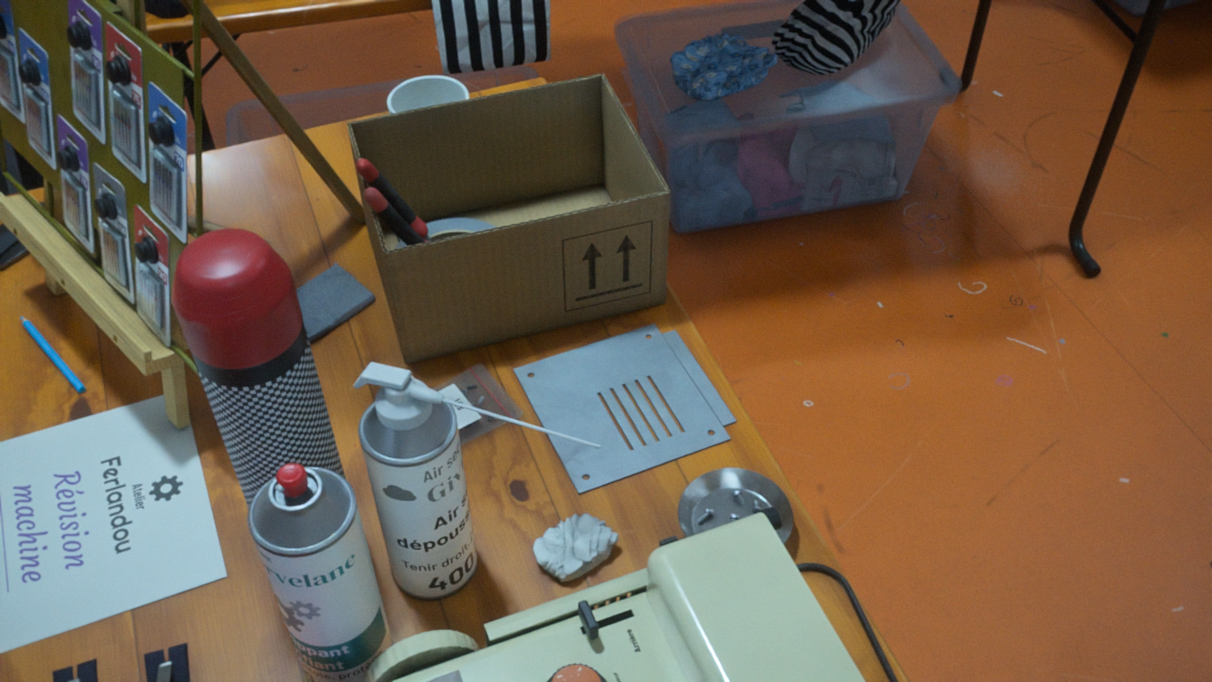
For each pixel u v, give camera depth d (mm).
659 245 1076
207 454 1014
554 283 1069
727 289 2239
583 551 921
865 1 2248
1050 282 2243
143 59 838
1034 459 1957
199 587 924
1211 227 2345
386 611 908
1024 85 2682
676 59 2181
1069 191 2425
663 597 746
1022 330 2158
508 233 1011
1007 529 1863
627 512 969
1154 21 1947
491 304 1063
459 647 793
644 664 757
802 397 2054
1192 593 1781
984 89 2673
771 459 1005
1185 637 1731
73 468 1005
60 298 1147
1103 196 2413
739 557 754
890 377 2083
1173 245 2310
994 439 1986
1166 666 1700
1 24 997
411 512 832
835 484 1926
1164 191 2422
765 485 964
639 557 939
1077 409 2029
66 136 980
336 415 1042
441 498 832
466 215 1218
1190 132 2556
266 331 754
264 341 758
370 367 788
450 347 1084
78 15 890
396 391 779
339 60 2778
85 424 1038
